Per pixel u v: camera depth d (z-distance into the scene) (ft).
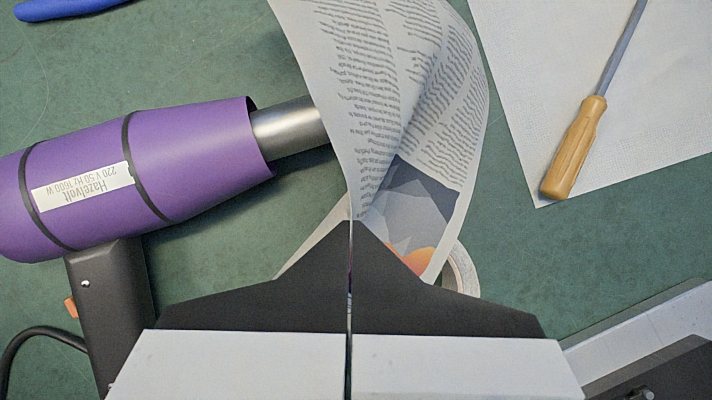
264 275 1.045
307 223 1.044
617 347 0.973
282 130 0.860
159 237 1.049
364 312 0.267
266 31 1.051
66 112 1.056
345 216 0.659
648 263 1.031
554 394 0.211
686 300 0.972
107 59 1.056
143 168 0.791
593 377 0.973
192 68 1.053
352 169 0.441
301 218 1.045
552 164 0.999
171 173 0.804
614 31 1.034
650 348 0.972
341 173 1.044
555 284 1.034
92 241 0.867
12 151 1.057
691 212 1.031
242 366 0.222
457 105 0.849
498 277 1.036
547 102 1.035
